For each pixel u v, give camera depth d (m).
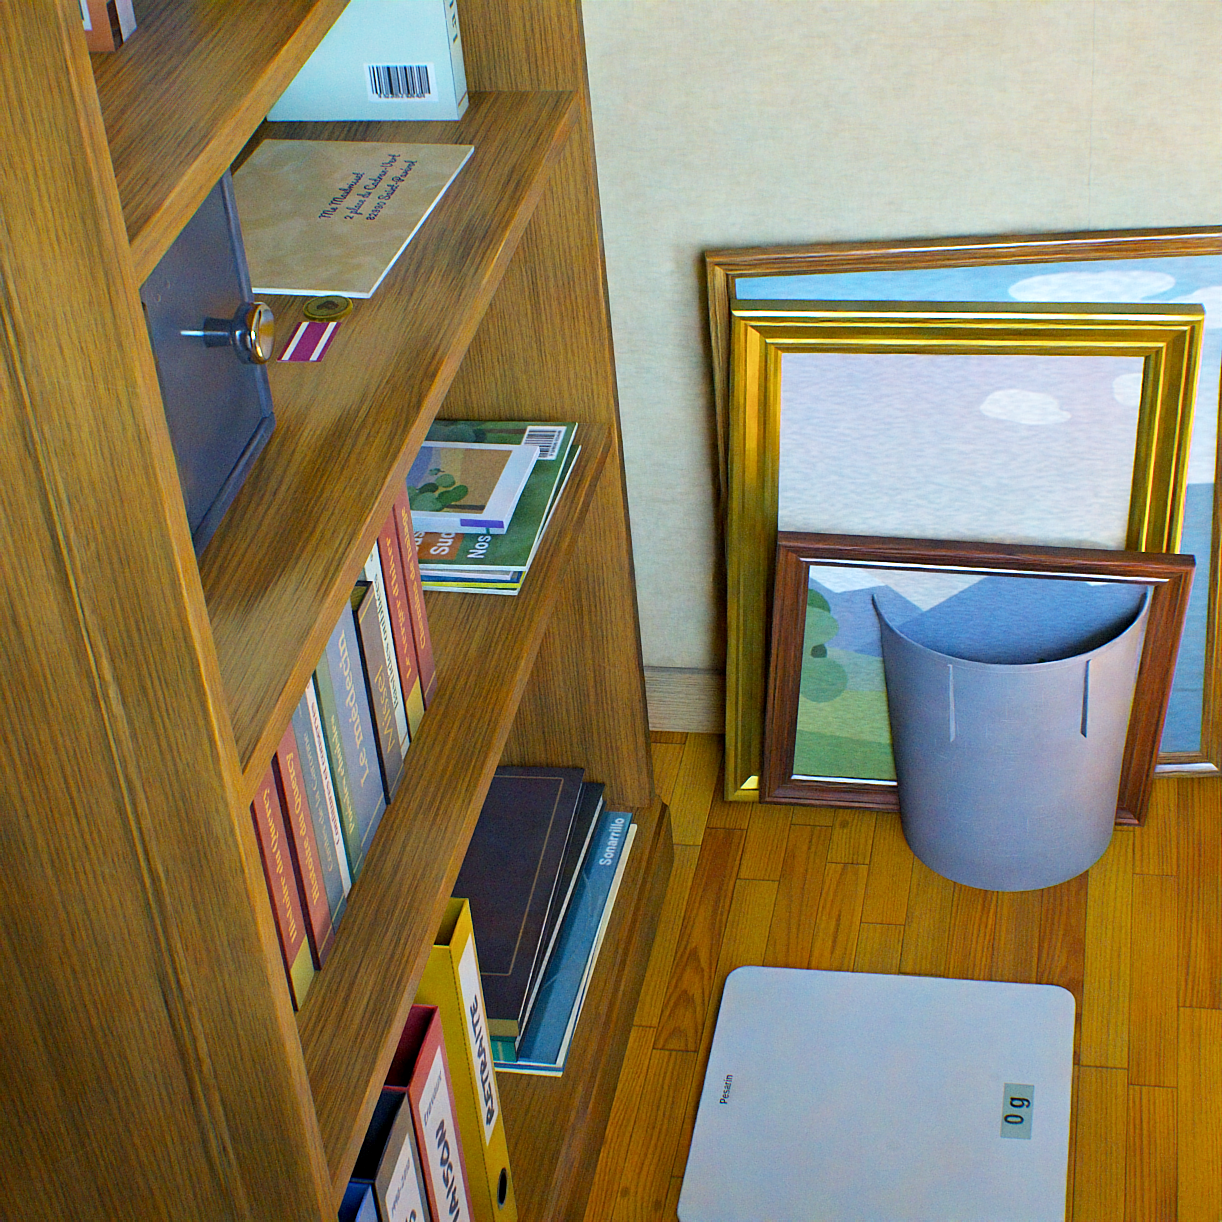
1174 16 1.958
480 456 1.910
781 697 2.224
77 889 1.202
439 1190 1.598
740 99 2.068
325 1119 1.386
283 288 1.595
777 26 2.025
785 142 2.083
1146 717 2.209
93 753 1.148
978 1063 2.020
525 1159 1.892
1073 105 2.017
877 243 2.063
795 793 2.290
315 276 1.605
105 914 1.209
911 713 2.157
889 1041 2.049
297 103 1.825
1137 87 1.998
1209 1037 2.055
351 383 1.490
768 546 2.191
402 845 1.580
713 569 2.351
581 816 2.162
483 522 1.834
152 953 1.218
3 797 1.175
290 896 1.437
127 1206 1.338
